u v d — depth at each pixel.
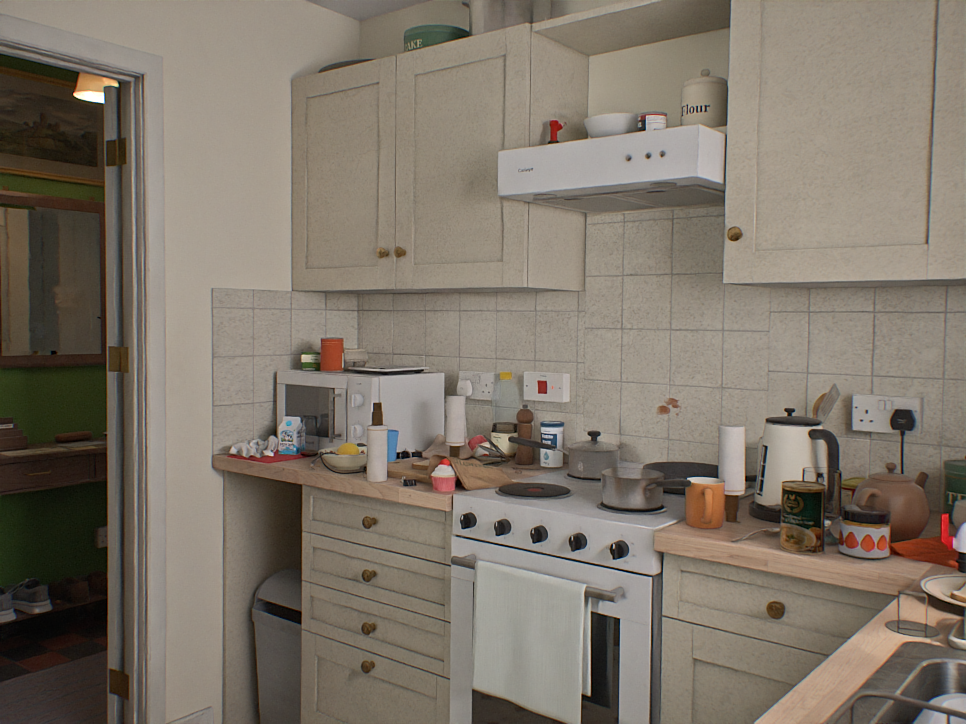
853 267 1.889
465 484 2.276
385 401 2.703
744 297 2.353
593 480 2.388
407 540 2.347
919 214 1.815
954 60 1.763
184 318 2.707
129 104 2.586
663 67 2.485
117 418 2.711
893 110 1.840
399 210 2.695
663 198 2.266
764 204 2.010
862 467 2.183
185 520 2.737
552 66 2.484
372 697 2.450
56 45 2.366
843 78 1.899
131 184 2.594
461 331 2.956
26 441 3.622
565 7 2.677
